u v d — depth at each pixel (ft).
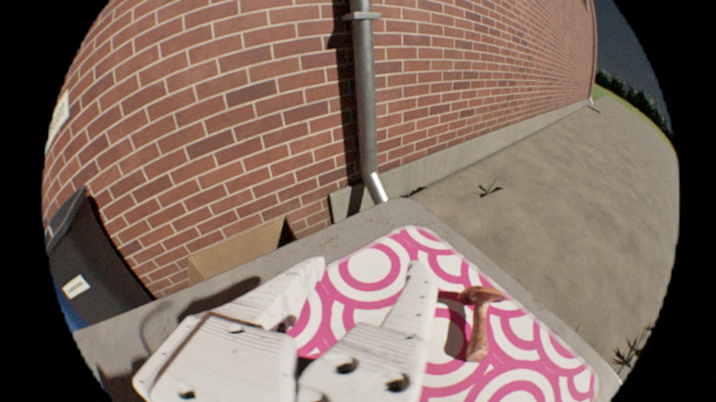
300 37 2.422
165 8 1.289
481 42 3.998
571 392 0.258
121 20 0.925
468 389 0.370
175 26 1.511
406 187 4.812
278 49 2.371
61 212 1.056
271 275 0.671
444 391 0.378
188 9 1.485
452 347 0.462
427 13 3.058
